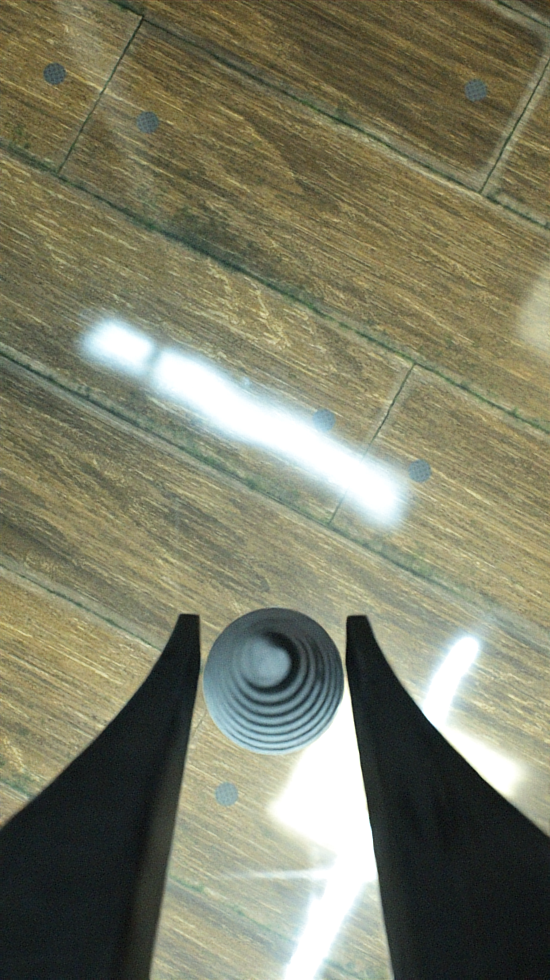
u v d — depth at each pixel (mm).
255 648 83
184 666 110
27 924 65
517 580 370
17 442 374
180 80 381
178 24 382
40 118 381
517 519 371
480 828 77
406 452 373
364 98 380
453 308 376
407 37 381
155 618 370
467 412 374
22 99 381
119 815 79
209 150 380
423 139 379
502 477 372
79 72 382
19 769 368
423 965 63
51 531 372
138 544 372
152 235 378
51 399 375
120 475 373
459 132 379
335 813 366
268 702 92
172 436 374
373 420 374
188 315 376
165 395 375
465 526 371
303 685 92
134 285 377
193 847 366
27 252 378
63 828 77
